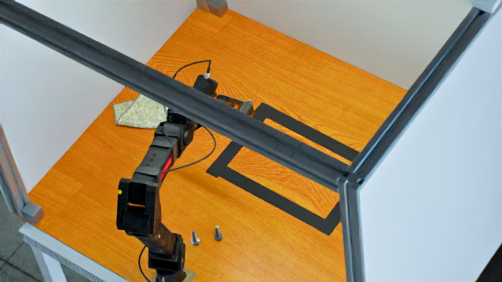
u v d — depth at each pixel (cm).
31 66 342.0
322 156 251.2
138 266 346.5
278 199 353.5
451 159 280.4
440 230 294.0
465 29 265.4
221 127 261.0
